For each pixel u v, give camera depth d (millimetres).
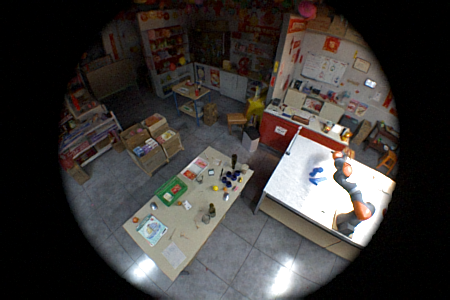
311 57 3429
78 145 2506
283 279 1728
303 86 3975
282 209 2207
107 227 2057
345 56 2985
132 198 2443
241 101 4848
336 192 1769
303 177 1922
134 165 2930
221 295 1594
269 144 3290
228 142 3499
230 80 4550
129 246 1916
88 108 2902
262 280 1729
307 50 3398
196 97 3342
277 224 2260
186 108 3905
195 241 1423
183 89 3586
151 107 4439
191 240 1428
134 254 1850
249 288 1661
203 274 1763
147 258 1837
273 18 3353
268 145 3324
